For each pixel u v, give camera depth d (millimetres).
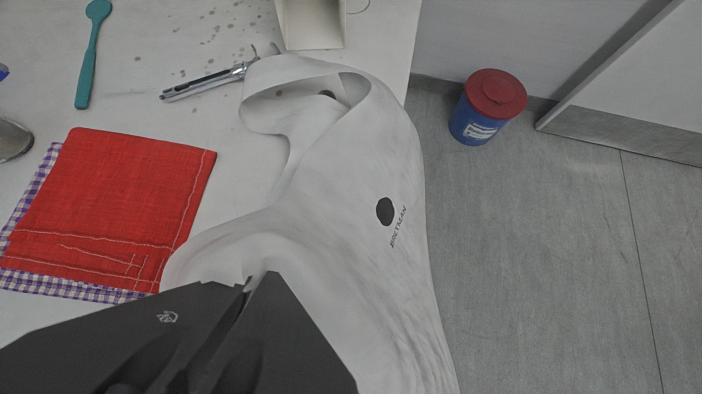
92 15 330
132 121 284
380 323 172
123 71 306
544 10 1021
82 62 308
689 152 1304
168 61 315
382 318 181
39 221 228
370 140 239
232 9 351
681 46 903
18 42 314
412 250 298
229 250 95
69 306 219
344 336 140
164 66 312
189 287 79
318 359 63
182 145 260
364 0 370
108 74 304
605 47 1100
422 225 329
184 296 74
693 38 874
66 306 219
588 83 1105
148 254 227
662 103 1106
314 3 361
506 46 1180
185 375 55
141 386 51
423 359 230
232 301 77
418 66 1368
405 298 257
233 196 259
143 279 224
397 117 254
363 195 243
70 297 219
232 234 110
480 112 1140
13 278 221
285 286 93
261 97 303
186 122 286
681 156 1338
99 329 57
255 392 51
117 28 330
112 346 53
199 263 93
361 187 242
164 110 290
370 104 222
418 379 205
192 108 293
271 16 350
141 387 51
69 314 217
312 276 124
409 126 274
